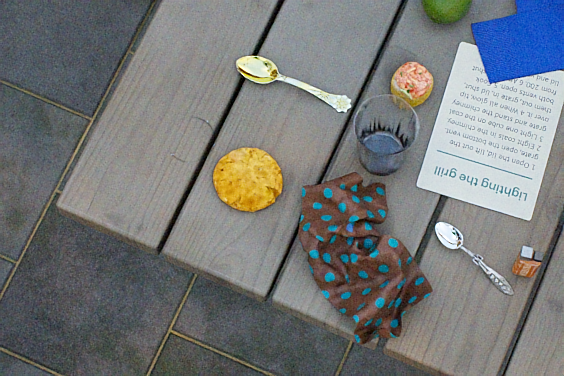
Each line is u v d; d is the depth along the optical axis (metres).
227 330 2.508
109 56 2.676
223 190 1.790
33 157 2.611
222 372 2.483
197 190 1.804
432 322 1.751
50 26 2.695
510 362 1.737
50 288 2.530
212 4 1.889
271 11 1.888
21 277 2.537
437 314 1.754
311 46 1.870
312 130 1.831
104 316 2.515
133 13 2.705
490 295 1.762
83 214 1.793
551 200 1.803
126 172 1.812
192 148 1.823
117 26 2.696
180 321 2.513
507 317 1.753
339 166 1.816
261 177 1.791
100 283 2.534
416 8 1.889
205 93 1.847
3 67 2.667
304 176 1.811
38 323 2.510
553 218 1.795
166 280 2.537
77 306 2.520
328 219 1.747
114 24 2.697
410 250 1.780
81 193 1.802
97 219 1.791
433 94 1.849
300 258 1.776
